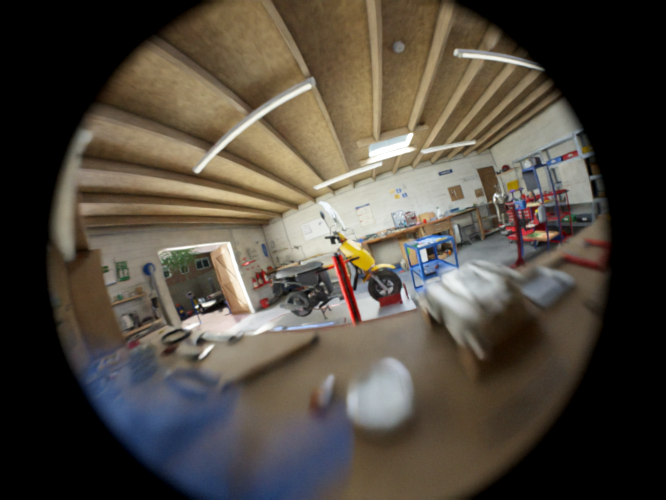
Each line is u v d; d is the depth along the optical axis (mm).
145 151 650
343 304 2190
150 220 1465
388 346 207
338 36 447
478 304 115
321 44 503
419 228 3179
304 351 262
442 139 2231
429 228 2902
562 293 73
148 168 811
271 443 85
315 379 182
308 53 565
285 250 4769
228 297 3816
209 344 365
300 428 105
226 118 914
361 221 4089
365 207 4002
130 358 252
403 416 80
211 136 1018
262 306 3937
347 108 1291
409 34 380
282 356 237
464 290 136
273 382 189
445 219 2770
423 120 1621
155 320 1165
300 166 2355
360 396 114
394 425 78
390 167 3441
